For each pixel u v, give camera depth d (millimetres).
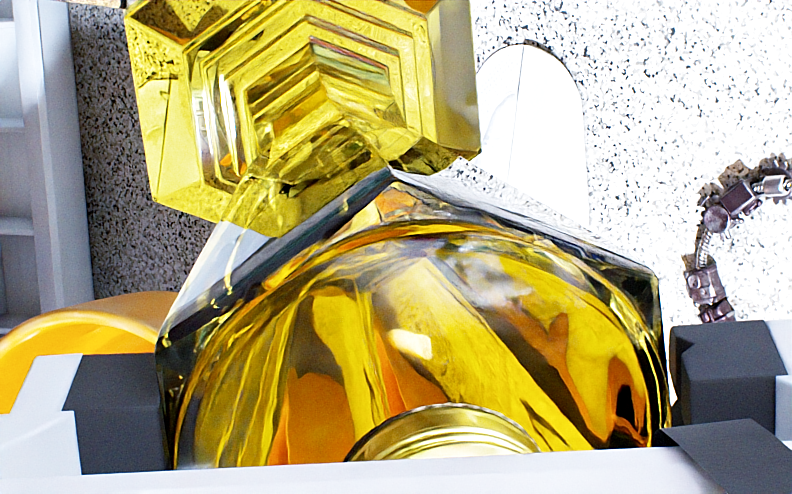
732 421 163
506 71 646
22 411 194
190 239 736
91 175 758
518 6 642
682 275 624
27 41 719
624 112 626
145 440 195
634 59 621
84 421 194
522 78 641
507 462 158
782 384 191
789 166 598
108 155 752
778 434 194
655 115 621
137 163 744
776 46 594
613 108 628
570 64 634
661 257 628
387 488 154
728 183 610
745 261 612
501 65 647
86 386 199
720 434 159
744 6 598
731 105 606
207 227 730
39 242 732
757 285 611
